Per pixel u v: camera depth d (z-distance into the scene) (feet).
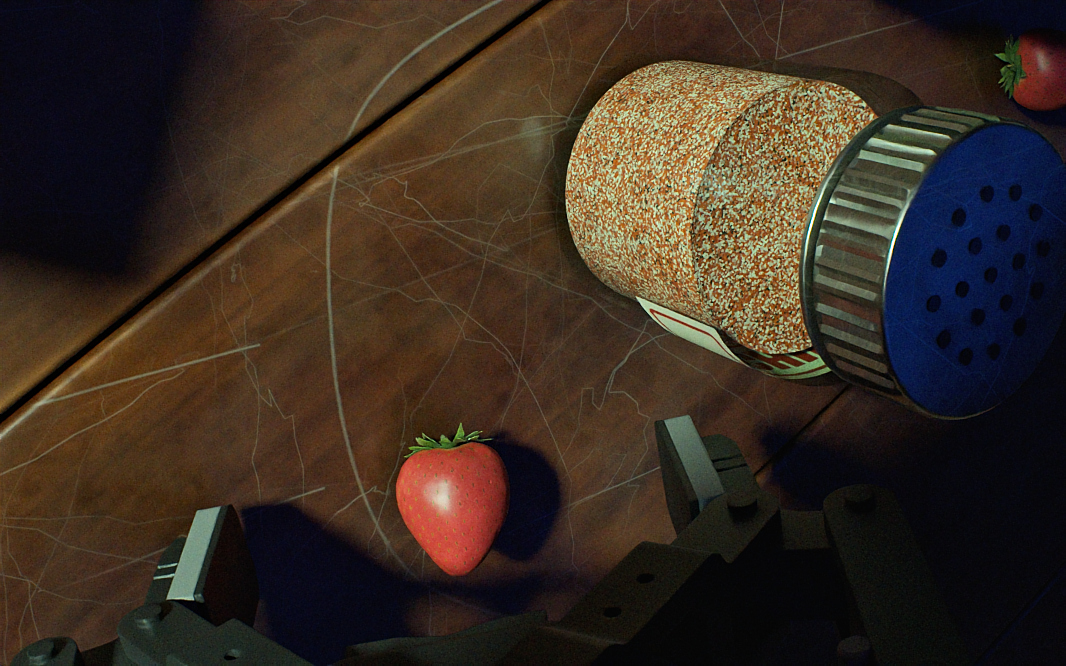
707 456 0.731
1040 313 0.713
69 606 0.792
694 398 1.020
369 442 0.877
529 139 0.877
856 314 0.662
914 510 1.211
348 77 0.797
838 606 0.649
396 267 0.852
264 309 0.811
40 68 0.696
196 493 0.820
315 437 0.854
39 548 0.772
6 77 0.687
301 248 0.812
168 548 0.771
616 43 0.892
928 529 1.231
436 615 0.947
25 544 0.766
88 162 0.726
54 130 0.710
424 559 0.927
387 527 0.903
